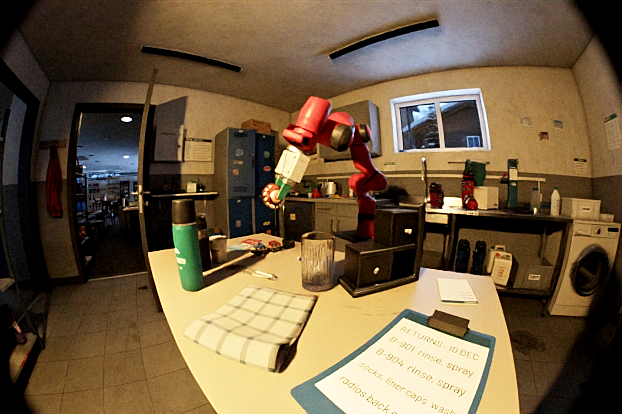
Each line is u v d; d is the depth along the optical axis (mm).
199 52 1413
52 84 633
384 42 1351
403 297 422
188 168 2268
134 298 1307
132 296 1328
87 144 2872
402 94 2007
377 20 1069
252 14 1040
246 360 229
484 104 1308
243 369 223
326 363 244
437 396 133
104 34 617
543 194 930
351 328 332
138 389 465
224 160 2242
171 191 1978
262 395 178
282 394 182
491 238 1414
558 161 744
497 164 1323
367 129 906
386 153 2282
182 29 1014
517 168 1150
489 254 1308
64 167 1027
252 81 2214
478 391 108
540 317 601
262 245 794
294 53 1663
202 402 547
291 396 179
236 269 631
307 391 186
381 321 342
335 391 183
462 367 163
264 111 3050
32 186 668
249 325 331
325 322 358
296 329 326
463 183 1394
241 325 324
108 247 2538
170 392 540
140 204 1143
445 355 201
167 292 419
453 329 249
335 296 464
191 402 526
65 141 980
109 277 1527
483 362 151
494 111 1240
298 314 377
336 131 597
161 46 1129
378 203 1851
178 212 427
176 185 2167
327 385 195
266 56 1689
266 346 247
